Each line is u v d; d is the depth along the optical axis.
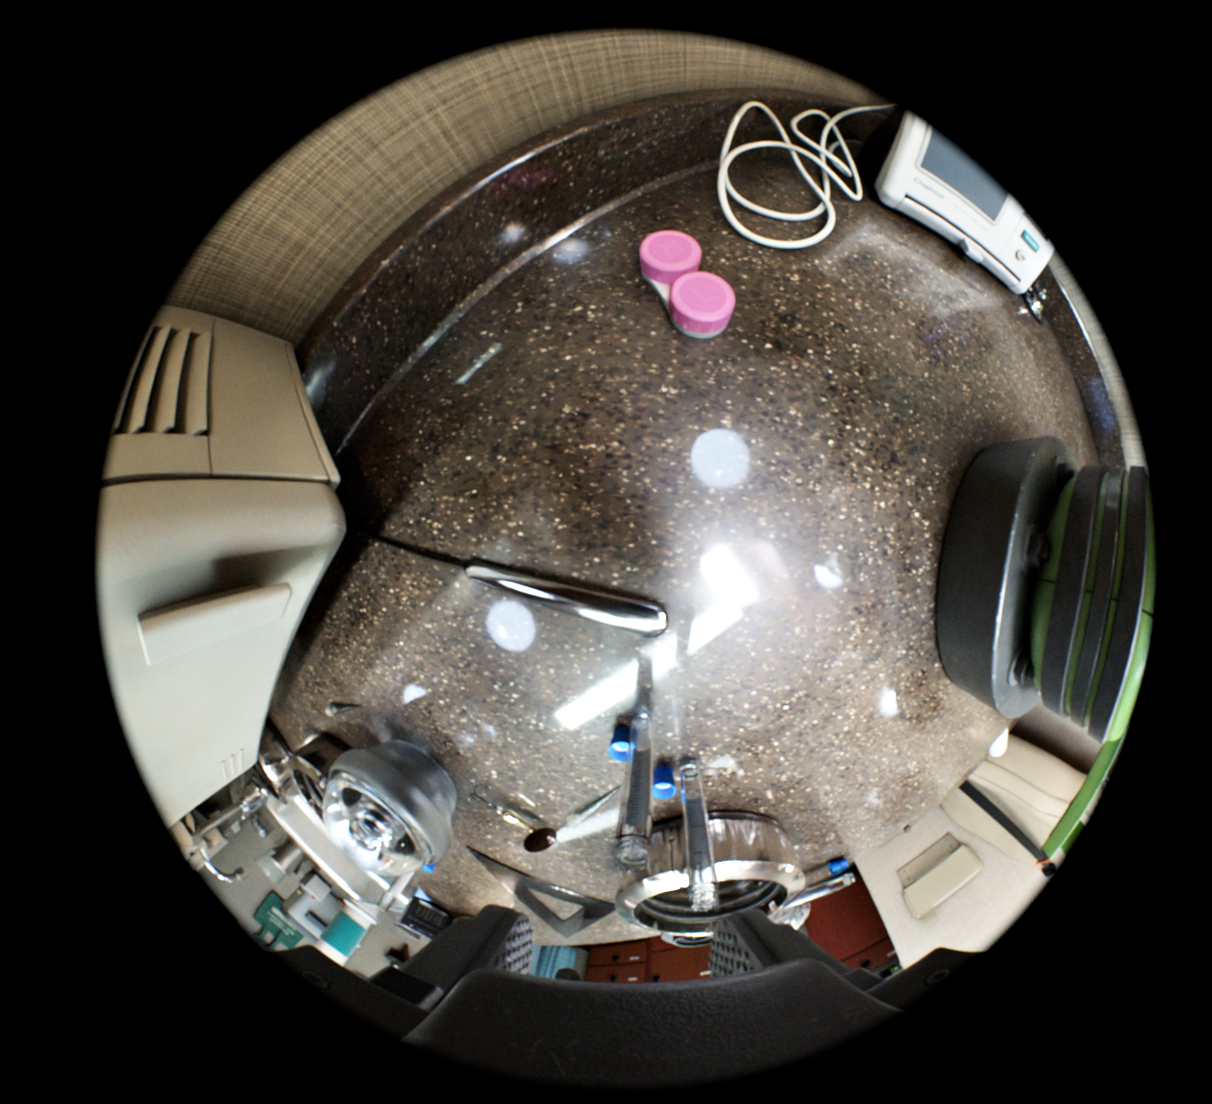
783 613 0.138
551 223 0.109
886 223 0.093
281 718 0.200
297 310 0.068
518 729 0.160
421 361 0.136
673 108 0.052
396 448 0.144
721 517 0.135
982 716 0.134
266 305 0.051
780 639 0.140
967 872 0.278
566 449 0.137
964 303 0.095
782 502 0.132
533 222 0.103
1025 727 0.344
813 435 0.126
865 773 0.147
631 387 0.130
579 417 0.134
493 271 0.120
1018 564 0.078
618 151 0.077
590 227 0.117
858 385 0.119
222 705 0.059
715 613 0.141
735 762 0.152
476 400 0.137
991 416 0.107
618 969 1.127
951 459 0.117
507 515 0.143
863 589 0.133
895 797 0.149
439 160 0.051
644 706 0.151
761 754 0.150
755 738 0.149
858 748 0.145
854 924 0.785
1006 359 0.096
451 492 0.144
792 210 0.103
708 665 0.145
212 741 0.057
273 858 0.233
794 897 0.120
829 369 0.120
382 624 0.160
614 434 0.134
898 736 0.142
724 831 0.140
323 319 0.079
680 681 0.147
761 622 0.140
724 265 0.116
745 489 0.132
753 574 0.137
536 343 0.130
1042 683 0.061
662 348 0.126
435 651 0.158
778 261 0.112
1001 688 0.086
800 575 0.135
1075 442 0.086
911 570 0.129
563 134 0.059
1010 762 0.267
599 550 0.142
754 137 0.077
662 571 0.141
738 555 0.137
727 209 0.102
